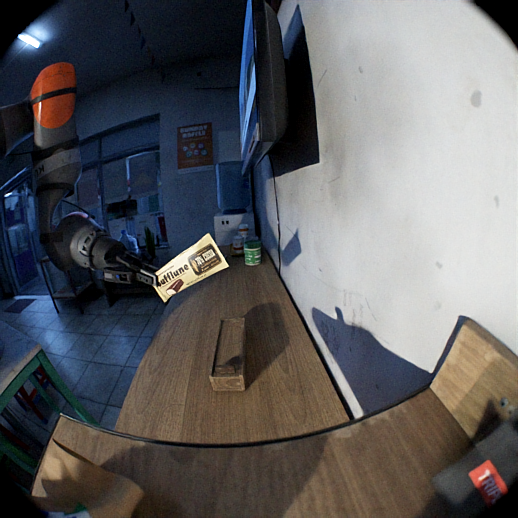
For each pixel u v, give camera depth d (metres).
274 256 1.056
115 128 1.845
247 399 0.339
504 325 0.067
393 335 0.207
